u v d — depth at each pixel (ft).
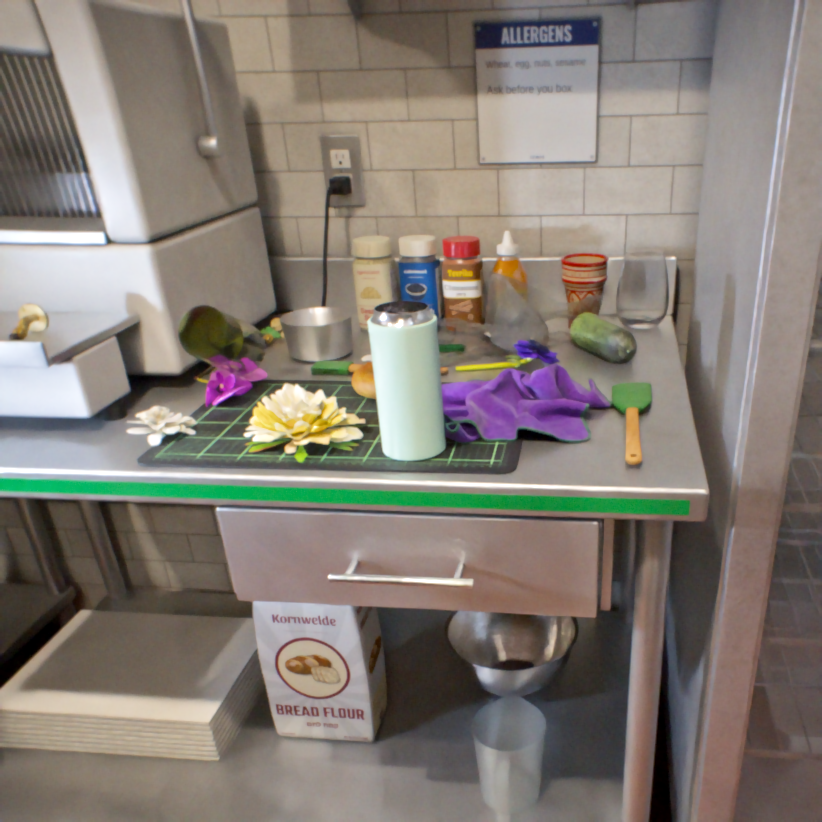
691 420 3.339
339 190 4.636
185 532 6.146
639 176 4.545
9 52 3.214
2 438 3.353
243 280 4.364
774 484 2.822
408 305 2.948
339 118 4.591
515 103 4.431
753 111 2.813
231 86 4.166
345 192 4.653
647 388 3.588
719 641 3.179
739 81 3.175
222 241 4.118
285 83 4.539
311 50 4.443
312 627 4.364
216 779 4.547
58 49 3.161
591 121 4.428
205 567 6.287
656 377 3.819
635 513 2.850
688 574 4.270
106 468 3.066
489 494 2.885
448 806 4.327
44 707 4.649
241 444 3.209
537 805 4.315
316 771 4.575
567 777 4.480
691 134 4.412
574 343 4.250
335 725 4.700
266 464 3.035
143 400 3.717
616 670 5.268
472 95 4.451
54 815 4.361
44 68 3.605
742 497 2.861
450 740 4.753
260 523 3.092
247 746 4.765
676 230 4.659
